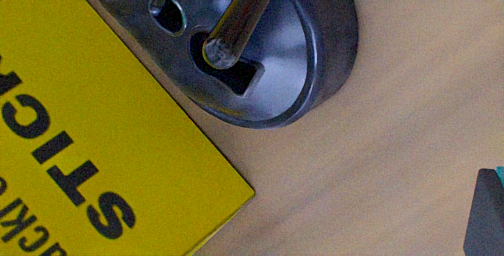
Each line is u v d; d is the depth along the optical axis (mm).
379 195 254
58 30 274
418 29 226
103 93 271
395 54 232
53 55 269
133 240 255
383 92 239
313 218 271
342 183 260
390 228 257
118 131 268
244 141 273
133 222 257
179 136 275
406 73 233
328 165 260
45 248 243
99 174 259
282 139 265
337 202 264
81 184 255
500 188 115
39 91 262
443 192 242
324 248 274
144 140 270
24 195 247
